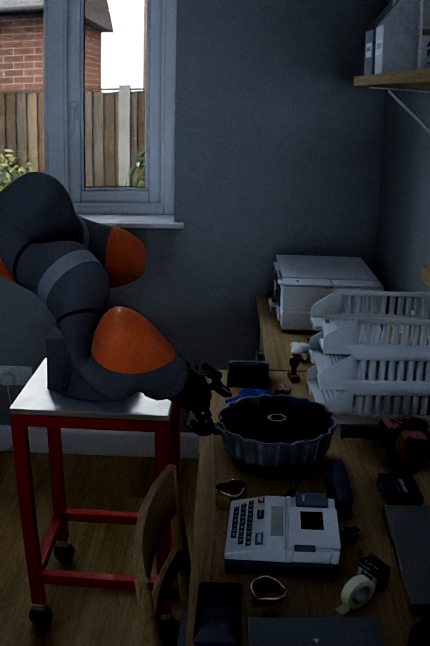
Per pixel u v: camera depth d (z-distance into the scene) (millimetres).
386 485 1468
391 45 1525
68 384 1950
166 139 2900
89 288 1359
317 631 1038
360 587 1107
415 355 1726
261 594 1155
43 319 2977
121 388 1313
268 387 2001
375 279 2471
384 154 2689
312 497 1324
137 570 1115
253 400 1703
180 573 1511
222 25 2592
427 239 2107
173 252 2876
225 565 1212
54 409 1844
